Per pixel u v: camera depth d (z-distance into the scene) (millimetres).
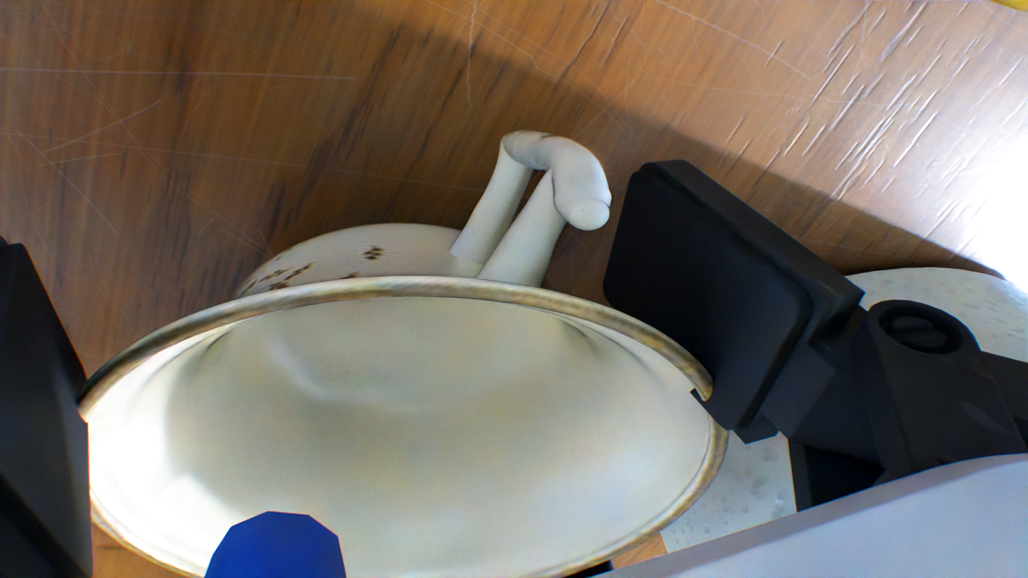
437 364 156
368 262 107
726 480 143
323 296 81
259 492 131
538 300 85
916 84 134
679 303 104
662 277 106
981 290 156
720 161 141
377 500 143
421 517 142
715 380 100
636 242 111
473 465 148
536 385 151
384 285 81
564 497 136
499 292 84
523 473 143
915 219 158
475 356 155
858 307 91
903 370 74
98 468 103
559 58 123
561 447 140
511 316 148
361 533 138
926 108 138
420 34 117
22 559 60
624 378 117
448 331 150
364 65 119
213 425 126
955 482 54
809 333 84
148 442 109
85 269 140
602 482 132
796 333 85
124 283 143
